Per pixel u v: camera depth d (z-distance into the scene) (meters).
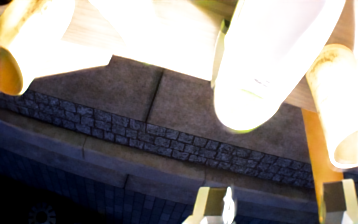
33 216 2.882
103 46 0.397
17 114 2.149
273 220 2.875
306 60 0.214
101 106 1.962
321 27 0.195
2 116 2.097
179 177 2.208
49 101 1.998
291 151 2.036
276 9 0.196
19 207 3.041
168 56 0.396
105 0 0.276
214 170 2.277
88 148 2.139
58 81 1.847
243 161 2.181
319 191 0.608
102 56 0.629
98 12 0.359
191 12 0.345
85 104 1.971
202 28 0.358
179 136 2.068
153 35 0.332
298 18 0.192
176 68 0.408
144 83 1.764
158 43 0.343
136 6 0.295
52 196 3.101
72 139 2.150
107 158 2.164
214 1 0.330
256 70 0.227
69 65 0.660
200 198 0.127
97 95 1.891
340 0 0.186
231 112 0.268
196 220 0.118
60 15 0.322
